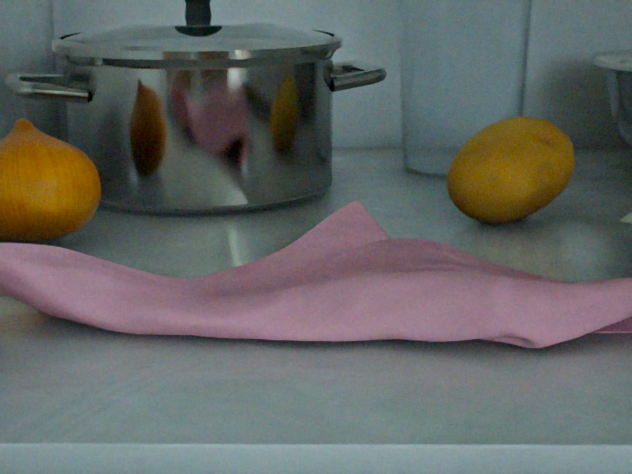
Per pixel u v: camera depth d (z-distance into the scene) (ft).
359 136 2.861
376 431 1.191
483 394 1.287
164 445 1.163
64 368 1.372
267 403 1.264
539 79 2.822
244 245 1.931
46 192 1.836
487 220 2.039
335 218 1.878
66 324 1.531
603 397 1.277
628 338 1.468
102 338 1.476
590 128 2.848
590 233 2.001
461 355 1.410
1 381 1.332
